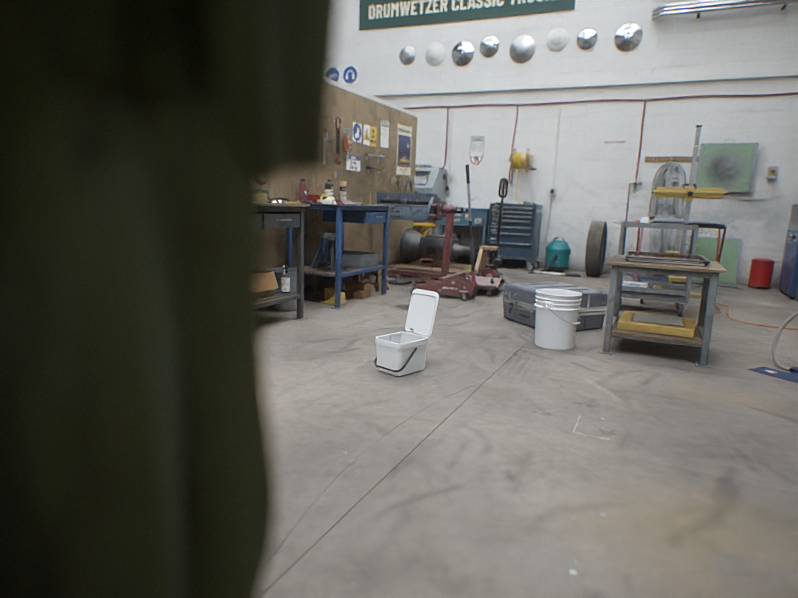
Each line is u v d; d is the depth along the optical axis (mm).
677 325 3723
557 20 8129
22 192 224
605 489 1939
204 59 306
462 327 4363
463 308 5155
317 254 5219
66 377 247
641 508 1827
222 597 357
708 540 1670
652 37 7684
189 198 314
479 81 8696
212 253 321
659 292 5178
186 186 313
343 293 5074
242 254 329
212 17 293
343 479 1930
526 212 8154
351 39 9455
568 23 8076
